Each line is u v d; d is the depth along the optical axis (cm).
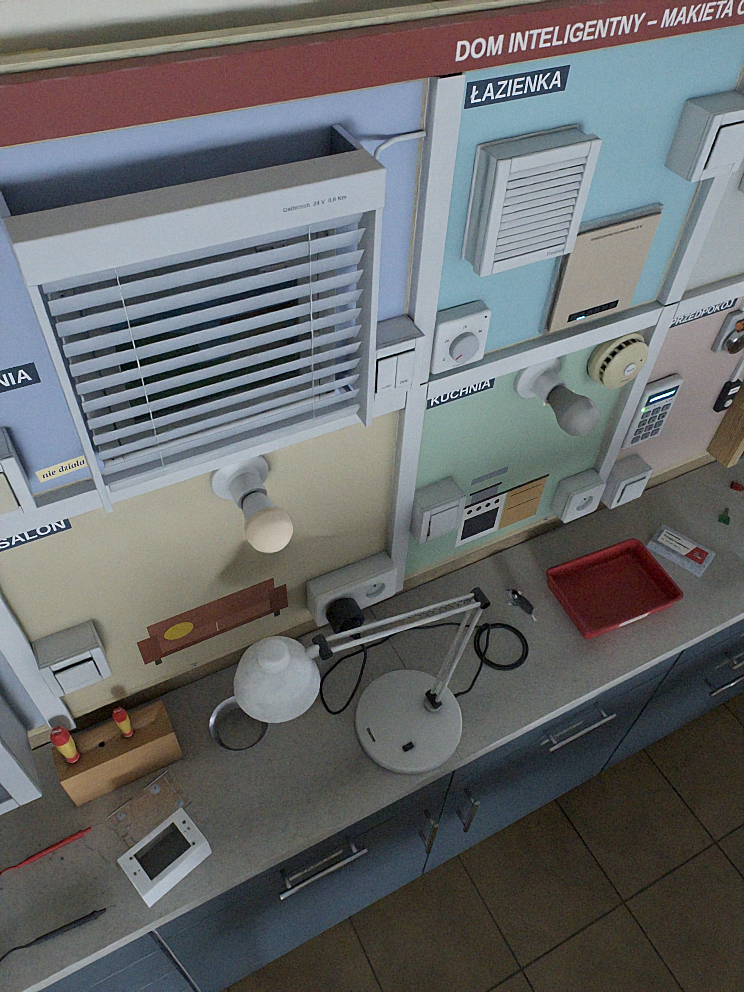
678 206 106.4
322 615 129.0
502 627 153.6
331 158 69.1
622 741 197.3
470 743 137.7
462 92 75.8
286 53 65.0
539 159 82.9
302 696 100.6
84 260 60.9
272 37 65.7
